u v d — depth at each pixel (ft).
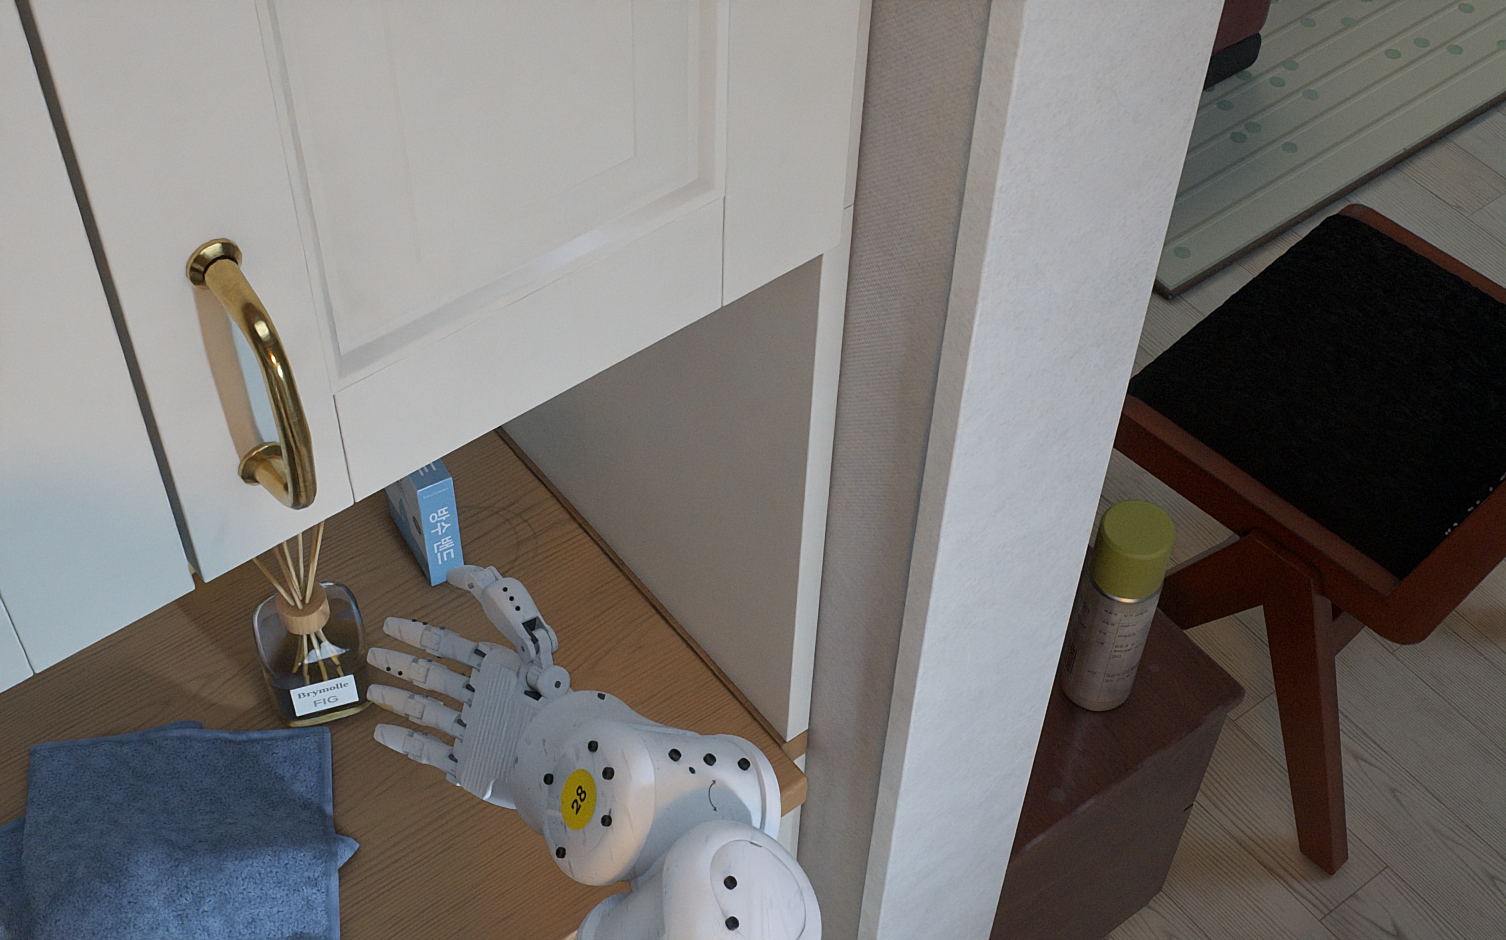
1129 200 3.177
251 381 2.550
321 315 2.559
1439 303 7.257
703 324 3.775
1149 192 3.201
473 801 4.313
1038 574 3.908
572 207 2.747
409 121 2.439
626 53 2.601
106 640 4.546
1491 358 7.096
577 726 3.291
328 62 2.323
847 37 2.859
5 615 2.543
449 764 3.760
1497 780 7.843
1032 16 2.686
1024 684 4.237
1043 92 2.822
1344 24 10.661
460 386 2.818
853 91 3.061
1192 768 6.507
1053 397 3.455
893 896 4.573
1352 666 8.158
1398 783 7.823
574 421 4.545
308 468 2.490
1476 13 10.746
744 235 3.008
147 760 4.304
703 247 2.965
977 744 4.290
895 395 3.456
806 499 3.779
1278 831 7.679
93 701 4.445
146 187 2.247
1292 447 6.848
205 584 4.648
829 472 3.768
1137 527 5.673
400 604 4.627
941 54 2.888
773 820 3.271
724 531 4.153
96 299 2.305
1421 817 7.732
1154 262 3.368
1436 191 9.918
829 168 3.034
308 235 2.457
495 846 4.248
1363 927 7.438
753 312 3.588
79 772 4.258
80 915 3.949
